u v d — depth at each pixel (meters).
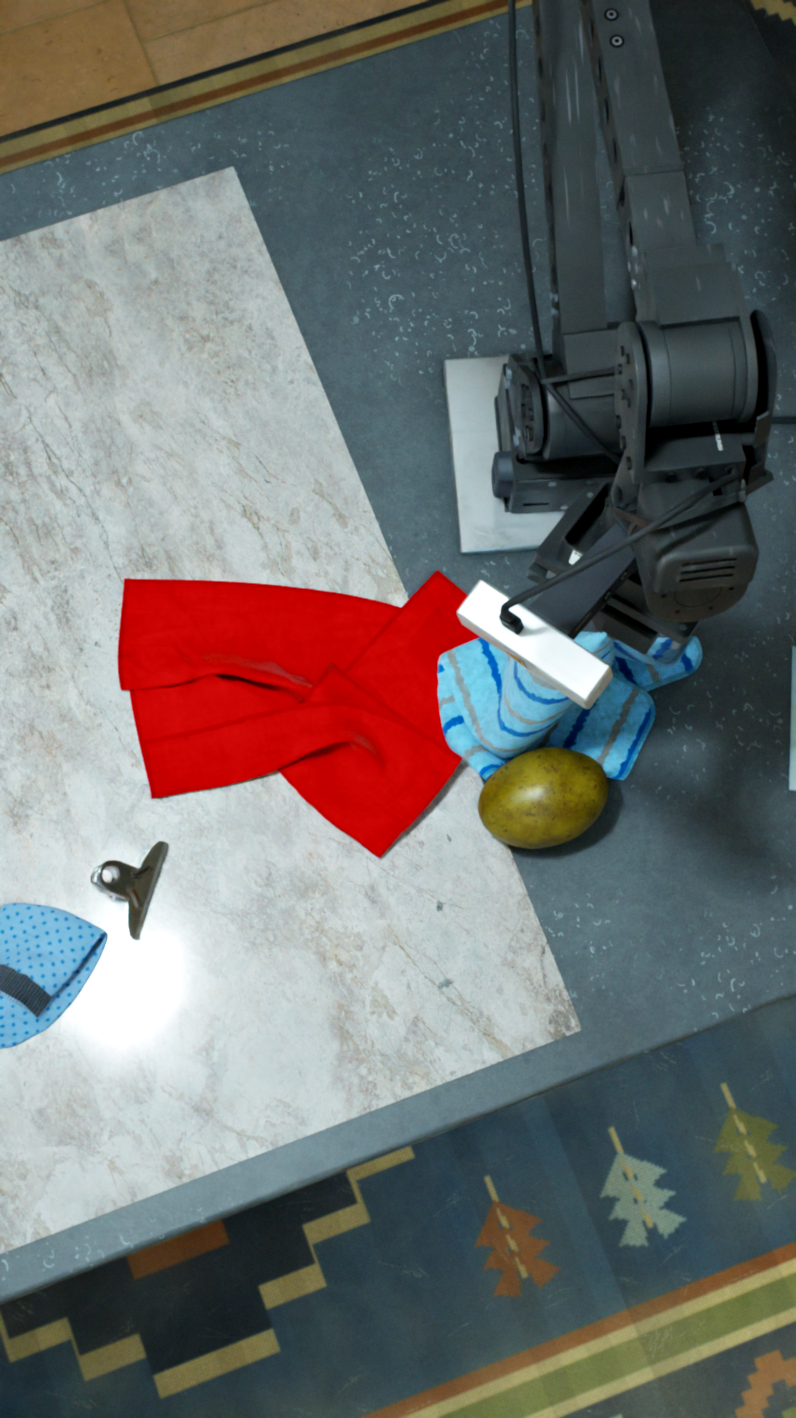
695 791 1.431
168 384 1.511
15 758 1.428
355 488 1.490
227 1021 1.379
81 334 1.521
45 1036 1.374
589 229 1.286
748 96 1.590
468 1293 2.075
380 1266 2.081
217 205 1.554
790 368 1.525
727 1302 2.077
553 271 1.316
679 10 1.611
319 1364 2.053
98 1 2.503
